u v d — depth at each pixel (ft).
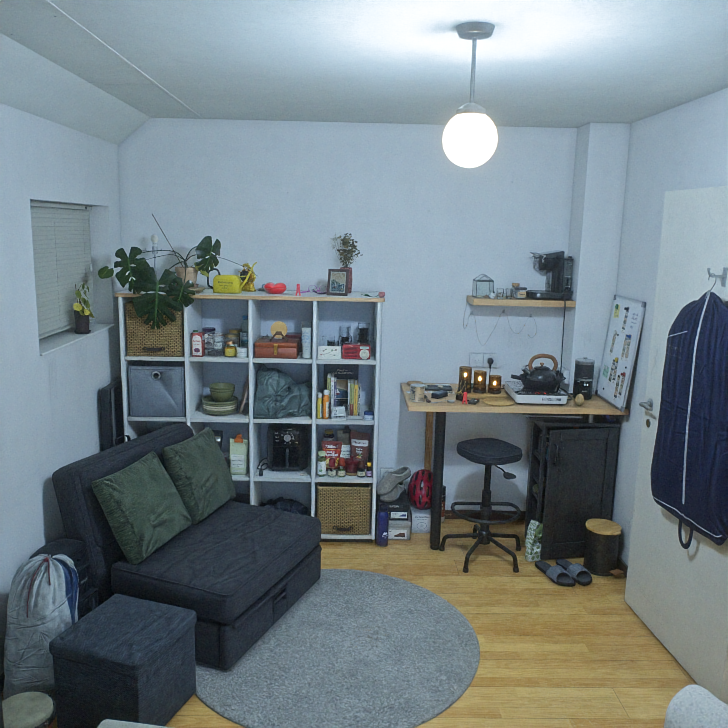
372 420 13.485
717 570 9.294
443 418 13.229
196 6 6.636
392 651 10.351
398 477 14.299
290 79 9.832
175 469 11.623
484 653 10.397
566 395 12.922
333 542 13.975
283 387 13.545
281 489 15.019
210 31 7.483
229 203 13.947
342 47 8.032
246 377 14.548
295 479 13.639
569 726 8.886
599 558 12.778
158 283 12.663
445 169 13.891
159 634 8.572
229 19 7.034
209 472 12.090
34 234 10.921
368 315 14.347
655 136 11.977
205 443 12.393
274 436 13.799
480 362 14.539
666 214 10.629
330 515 13.815
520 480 15.137
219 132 13.691
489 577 12.693
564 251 13.639
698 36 7.250
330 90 10.556
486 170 13.908
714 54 7.950
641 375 12.382
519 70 8.975
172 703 8.805
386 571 12.835
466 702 9.303
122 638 8.459
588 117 12.467
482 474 15.098
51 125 10.630
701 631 9.651
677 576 10.271
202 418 13.380
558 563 13.156
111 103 11.626
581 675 9.923
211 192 13.902
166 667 8.606
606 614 11.534
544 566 12.993
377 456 14.722
